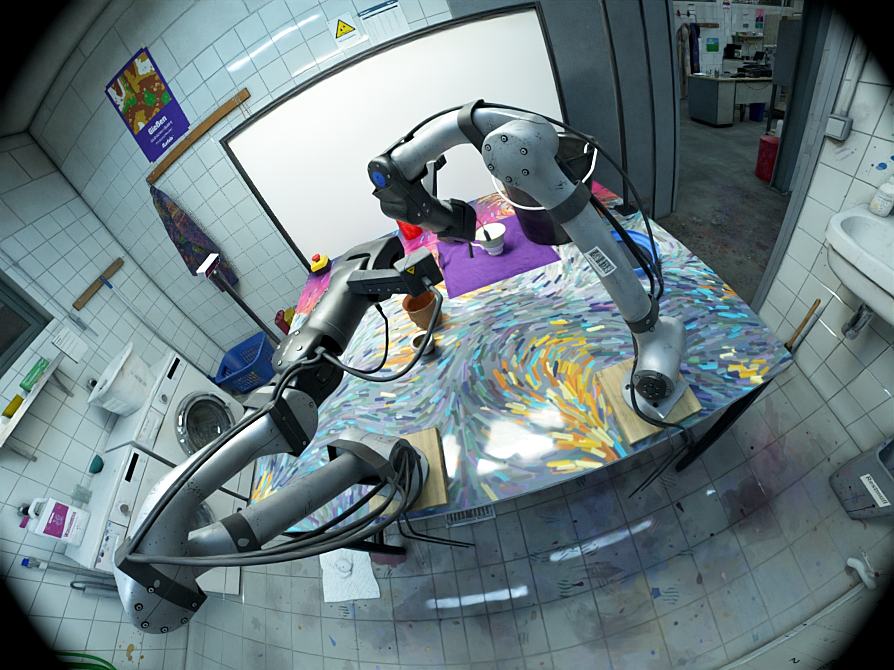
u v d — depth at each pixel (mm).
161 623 109
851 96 302
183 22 688
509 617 808
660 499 897
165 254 1585
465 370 652
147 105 903
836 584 357
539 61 799
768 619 423
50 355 816
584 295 671
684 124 3090
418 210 475
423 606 919
